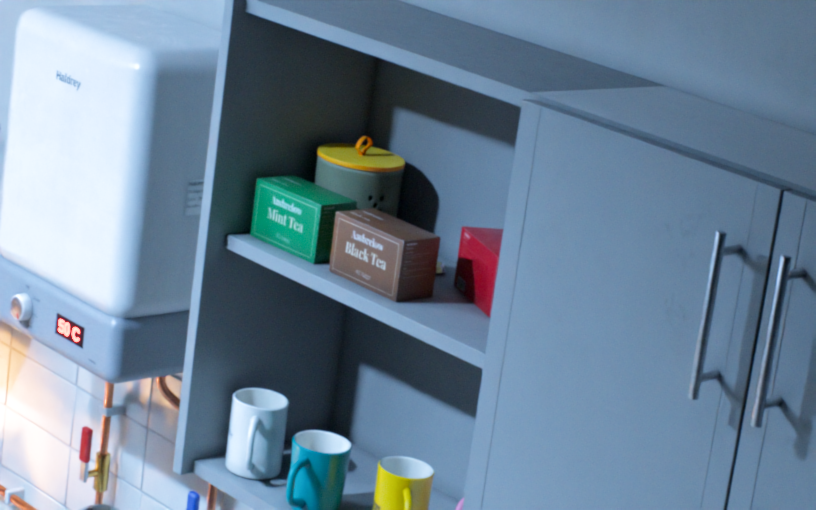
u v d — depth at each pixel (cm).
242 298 281.9
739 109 246.8
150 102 285.6
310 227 268.9
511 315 236.1
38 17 300.8
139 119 285.7
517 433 236.9
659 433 222.1
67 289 299.8
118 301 291.9
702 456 218.2
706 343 211.9
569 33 265.2
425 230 263.3
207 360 280.0
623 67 259.3
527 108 231.9
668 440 221.3
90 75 291.1
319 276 264.2
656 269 220.7
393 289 258.6
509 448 237.9
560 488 232.8
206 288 276.3
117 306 292.2
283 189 272.0
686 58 252.2
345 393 299.2
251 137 275.2
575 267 228.8
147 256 292.2
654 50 255.6
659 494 222.7
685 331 218.5
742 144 225.6
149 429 333.9
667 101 243.8
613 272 224.9
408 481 259.5
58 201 298.9
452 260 281.9
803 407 208.5
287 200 271.6
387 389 292.9
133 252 290.6
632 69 258.3
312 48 279.3
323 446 275.1
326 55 281.6
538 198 231.8
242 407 277.6
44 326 304.5
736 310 213.6
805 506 209.2
